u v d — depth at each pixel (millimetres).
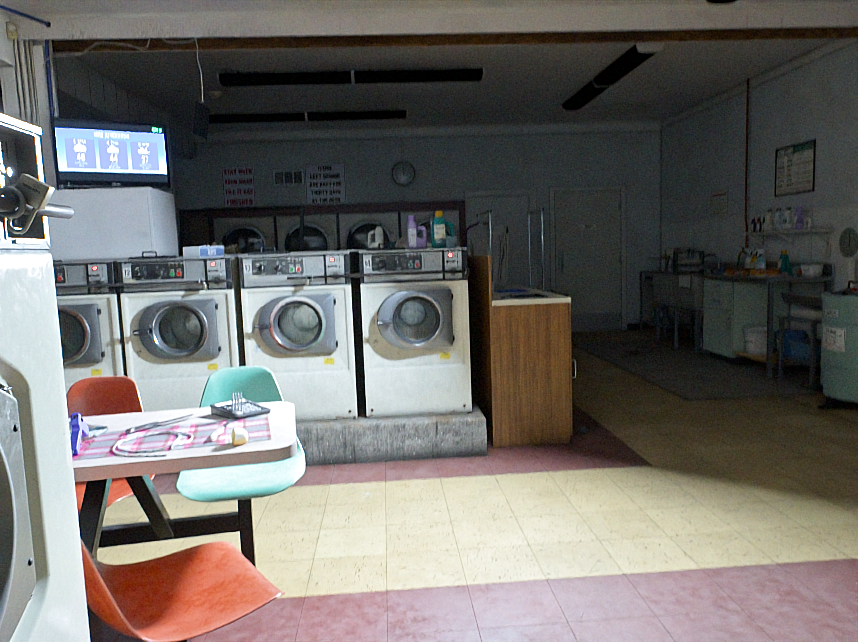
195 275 4046
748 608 2332
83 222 4396
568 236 9705
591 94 7376
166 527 2447
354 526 3155
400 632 2263
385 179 9449
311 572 2714
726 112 7826
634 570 2631
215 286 4056
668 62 6503
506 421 4305
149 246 4441
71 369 4065
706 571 2603
